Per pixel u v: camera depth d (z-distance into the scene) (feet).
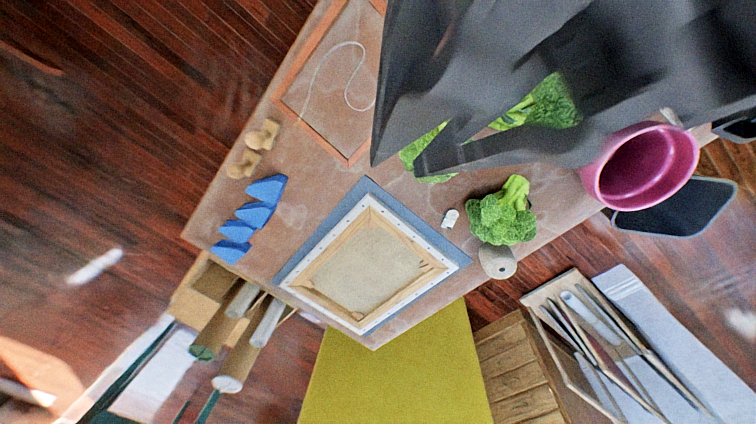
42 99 4.275
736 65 0.263
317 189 1.885
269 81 3.888
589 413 4.694
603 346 5.977
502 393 4.974
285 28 3.544
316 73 1.469
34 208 5.428
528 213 1.493
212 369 8.093
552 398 4.330
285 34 3.578
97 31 3.728
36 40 3.845
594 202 1.779
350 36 1.370
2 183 5.171
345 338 4.029
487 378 5.378
